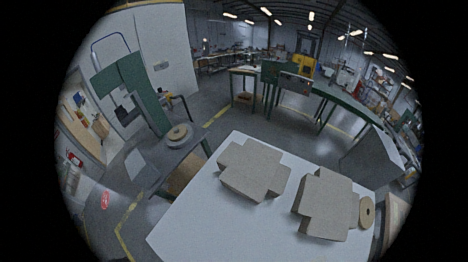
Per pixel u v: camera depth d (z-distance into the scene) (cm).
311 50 308.6
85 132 73.9
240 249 22.3
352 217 17.8
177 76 218.7
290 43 1137.1
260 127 182.7
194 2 355.4
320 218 21.8
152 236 21.1
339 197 24.7
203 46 772.2
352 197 22.9
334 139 160.6
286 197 33.5
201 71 431.8
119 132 136.5
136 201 91.5
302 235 23.1
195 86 287.4
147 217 81.2
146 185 37.0
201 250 21.4
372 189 60.2
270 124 187.8
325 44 828.8
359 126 191.3
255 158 36.1
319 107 180.0
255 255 20.6
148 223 76.2
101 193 76.8
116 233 45.8
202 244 22.9
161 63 161.1
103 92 19.3
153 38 109.6
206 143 73.0
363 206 20.7
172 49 164.1
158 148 56.9
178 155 53.7
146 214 83.5
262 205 32.4
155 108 51.1
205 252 21.0
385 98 520.1
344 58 779.2
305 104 243.1
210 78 391.1
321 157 137.1
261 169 33.3
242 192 28.6
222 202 33.5
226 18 725.9
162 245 19.7
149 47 116.2
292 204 31.5
